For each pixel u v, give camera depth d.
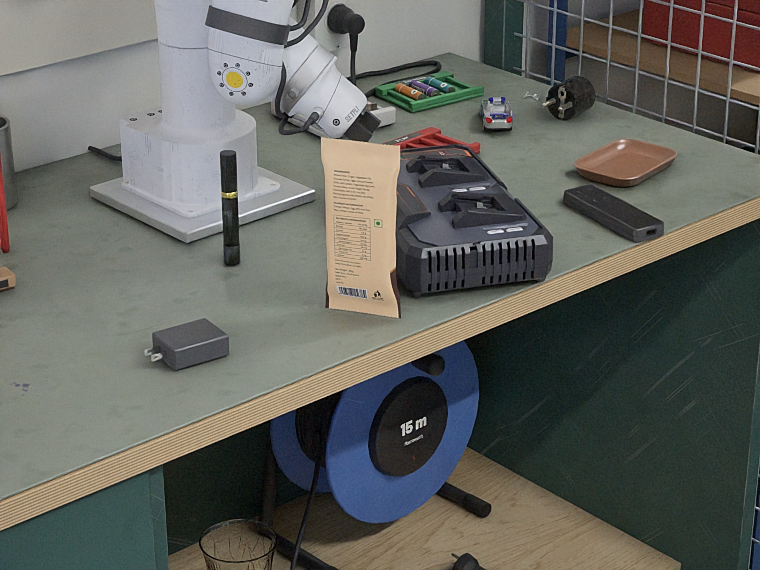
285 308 1.744
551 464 2.524
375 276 1.693
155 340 1.643
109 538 1.536
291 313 1.734
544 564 2.376
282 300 1.760
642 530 2.419
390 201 1.659
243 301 1.758
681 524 2.359
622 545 2.417
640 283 2.291
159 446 1.524
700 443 2.290
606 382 2.391
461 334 1.742
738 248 2.150
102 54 2.110
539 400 2.505
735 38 2.406
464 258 1.750
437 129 2.166
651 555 2.395
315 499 2.523
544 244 1.767
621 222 1.899
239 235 1.828
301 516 2.483
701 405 2.270
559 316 2.425
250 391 1.590
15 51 2.014
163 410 1.559
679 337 2.266
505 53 2.500
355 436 2.274
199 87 1.900
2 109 2.042
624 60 2.475
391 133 2.191
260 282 1.799
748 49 2.396
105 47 2.094
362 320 1.720
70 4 2.043
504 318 1.778
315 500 2.521
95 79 2.114
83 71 2.100
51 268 1.830
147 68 2.160
